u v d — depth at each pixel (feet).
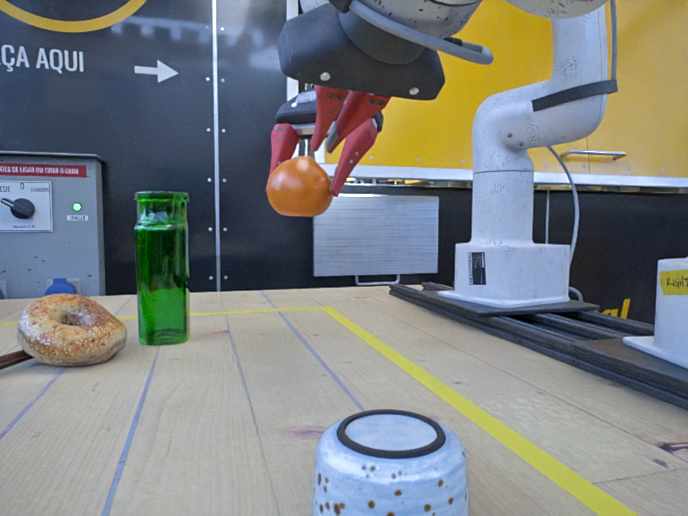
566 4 0.686
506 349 1.679
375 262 5.375
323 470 0.661
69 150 4.517
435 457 0.641
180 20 4.709
